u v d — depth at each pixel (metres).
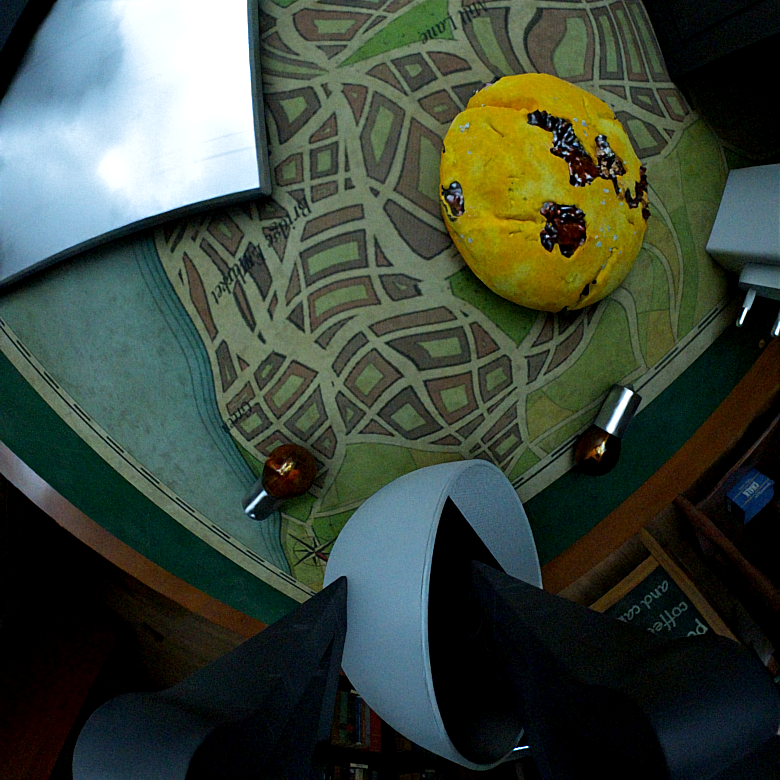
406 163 0.099
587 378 0.137
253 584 0.184
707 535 0.759
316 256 0.111
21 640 0.790
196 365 0.125
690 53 0.063
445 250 0.113
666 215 0.106
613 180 0.079
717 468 1.010
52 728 0.651
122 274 0.106
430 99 0.089
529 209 0.084
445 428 0.143
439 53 0.081
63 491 0.151
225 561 0.175
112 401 0.129
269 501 0.134
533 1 0.069
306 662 0.057
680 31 0.059
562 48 0.078
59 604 1.036
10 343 0.111
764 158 0.088
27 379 0.120
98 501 0.154
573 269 0.092
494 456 0.151
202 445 0.141
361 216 0.106
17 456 0.139
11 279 0.091
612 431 0.130
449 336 0.127
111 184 0.083
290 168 0.097
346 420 0.139
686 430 0.154
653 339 0.130
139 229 0.097
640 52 0.075
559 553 0.187
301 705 0.059
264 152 0.089
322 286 0.116
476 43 0.079
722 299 0.122
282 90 0.085
